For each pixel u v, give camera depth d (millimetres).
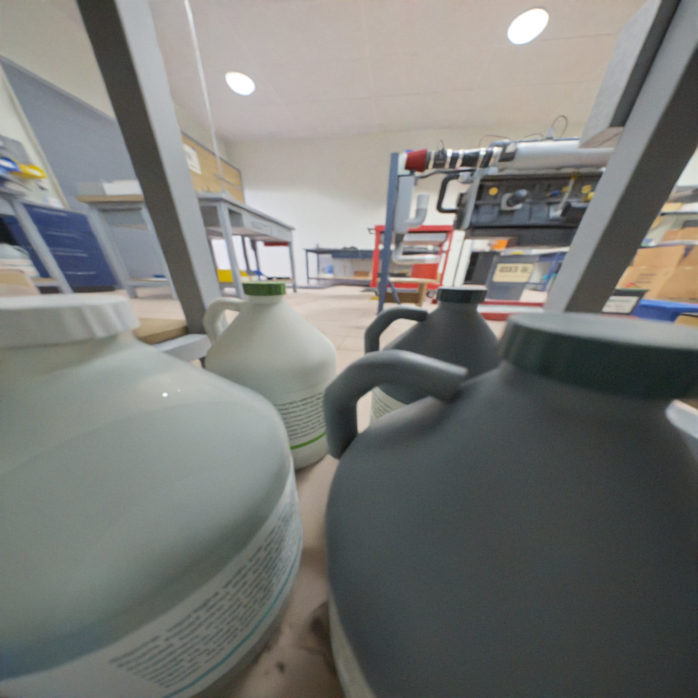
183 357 345
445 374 84
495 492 59
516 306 1881
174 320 429
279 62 2522
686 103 202
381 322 237
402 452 85
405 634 57
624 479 52
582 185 1220
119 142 2561
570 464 55
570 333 52
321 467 313
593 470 53
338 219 4424
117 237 2639
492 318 1321
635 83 227
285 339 238
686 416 188
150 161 282
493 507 58
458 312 217
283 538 143
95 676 84
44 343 76
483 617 52
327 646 164
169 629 90
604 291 280
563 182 1225
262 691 146
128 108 260
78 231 2134
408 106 3144
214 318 281
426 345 218
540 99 2971
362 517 79
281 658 158
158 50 262
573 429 57
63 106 2118
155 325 388
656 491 51
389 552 67
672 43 204
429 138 3691
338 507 91
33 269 1683
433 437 79
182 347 342
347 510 86
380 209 4249
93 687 87
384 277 1361
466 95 2930
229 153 4164
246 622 128
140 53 245
